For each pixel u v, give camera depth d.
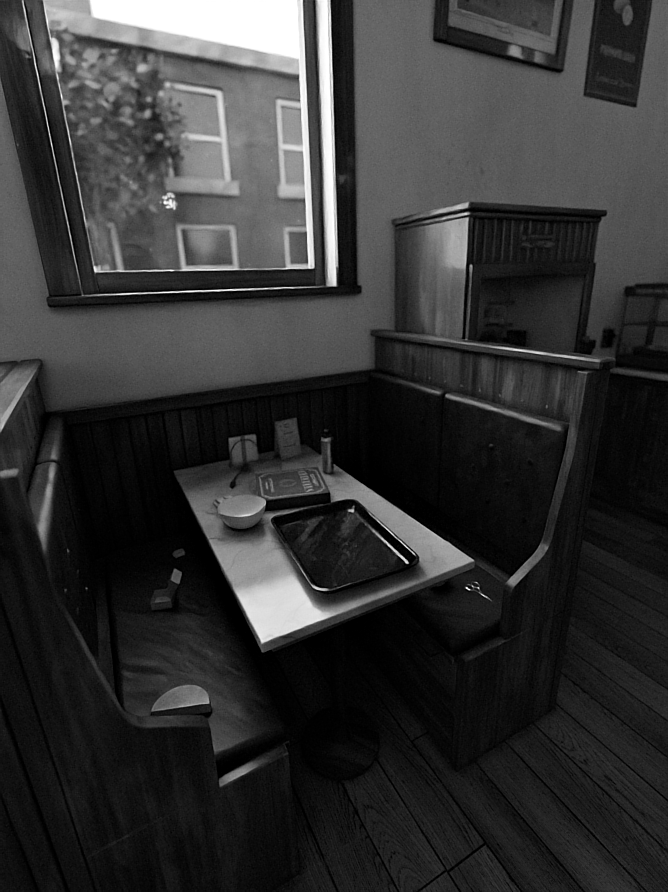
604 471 3.069
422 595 1.511
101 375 1.688
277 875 1.155
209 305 1.799
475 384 1.638
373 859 1.221
